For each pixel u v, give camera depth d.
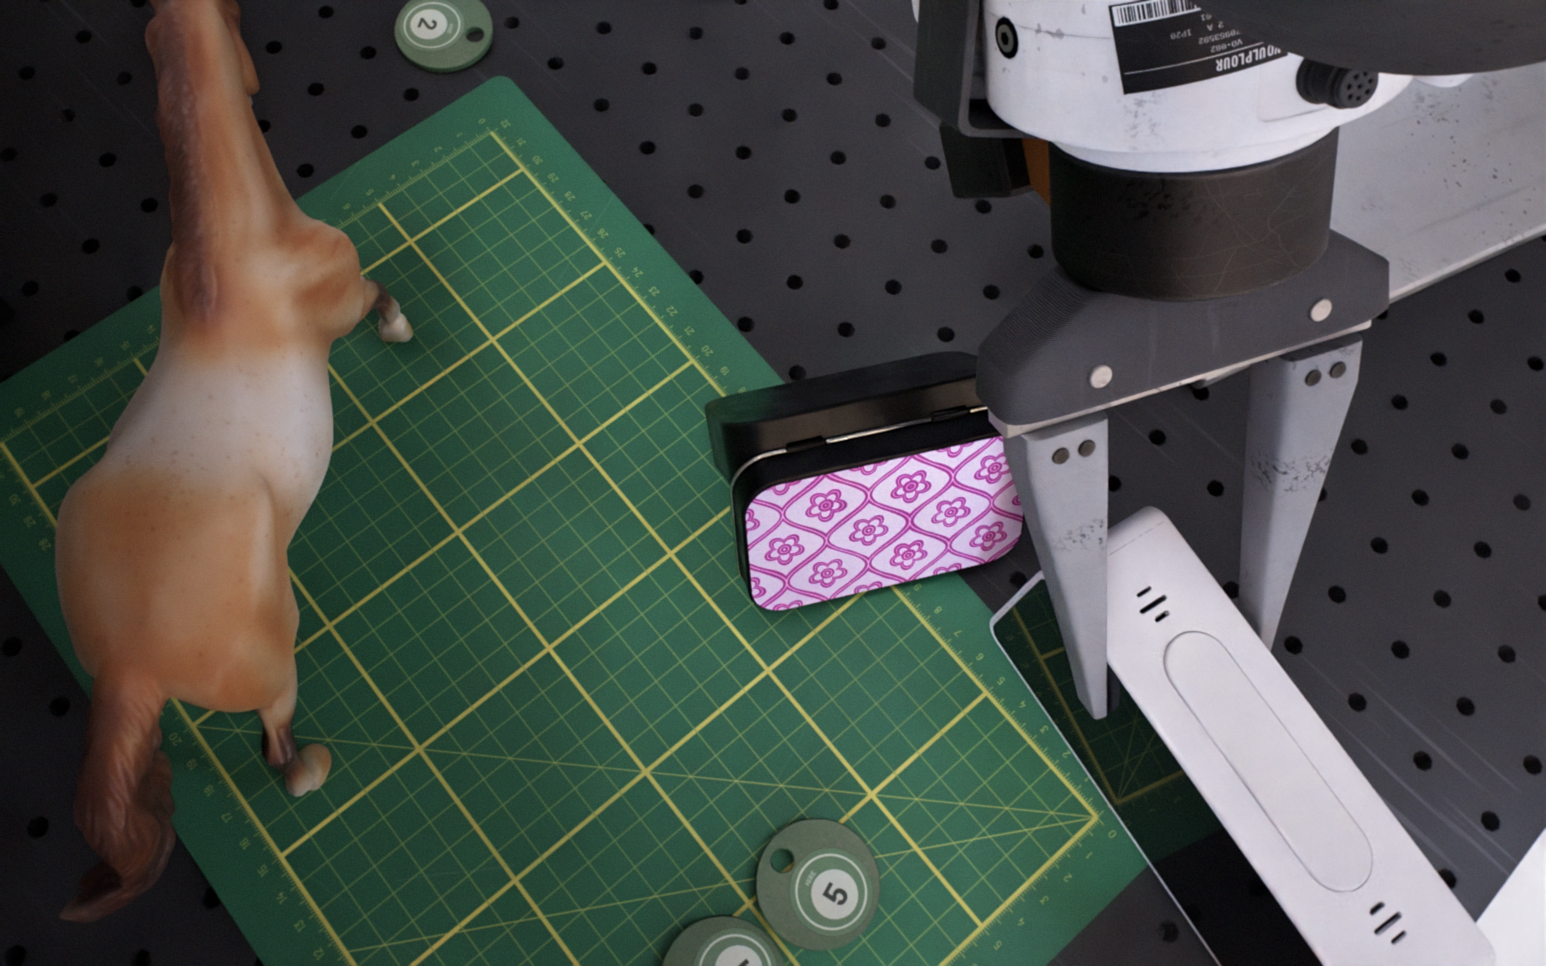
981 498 0.401
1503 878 0.402
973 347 0.461
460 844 0.388
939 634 0.419
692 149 0.486
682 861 0.389
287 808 0.389
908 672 0.414
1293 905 0.336
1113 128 0.249
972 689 0.413
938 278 0.470
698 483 0.434
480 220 0.467
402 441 0.434
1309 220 0.273
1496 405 0.467
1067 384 0.299
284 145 0.478
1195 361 0.305
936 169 0.488
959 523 0.406
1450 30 0.129
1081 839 0.398
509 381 0.444
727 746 0.403
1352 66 0.148
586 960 0.378
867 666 0.414
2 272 0.453
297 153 0.477
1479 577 0.438
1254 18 0.143
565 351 0.450
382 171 0.473
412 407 0.439
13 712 0.398
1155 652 0.360
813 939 0.380
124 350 0.442
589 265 0.463
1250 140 0.243
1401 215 0.477
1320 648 0.426
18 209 0.462
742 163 0.484
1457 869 0.402
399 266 0.459
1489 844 0.405
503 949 0.378
